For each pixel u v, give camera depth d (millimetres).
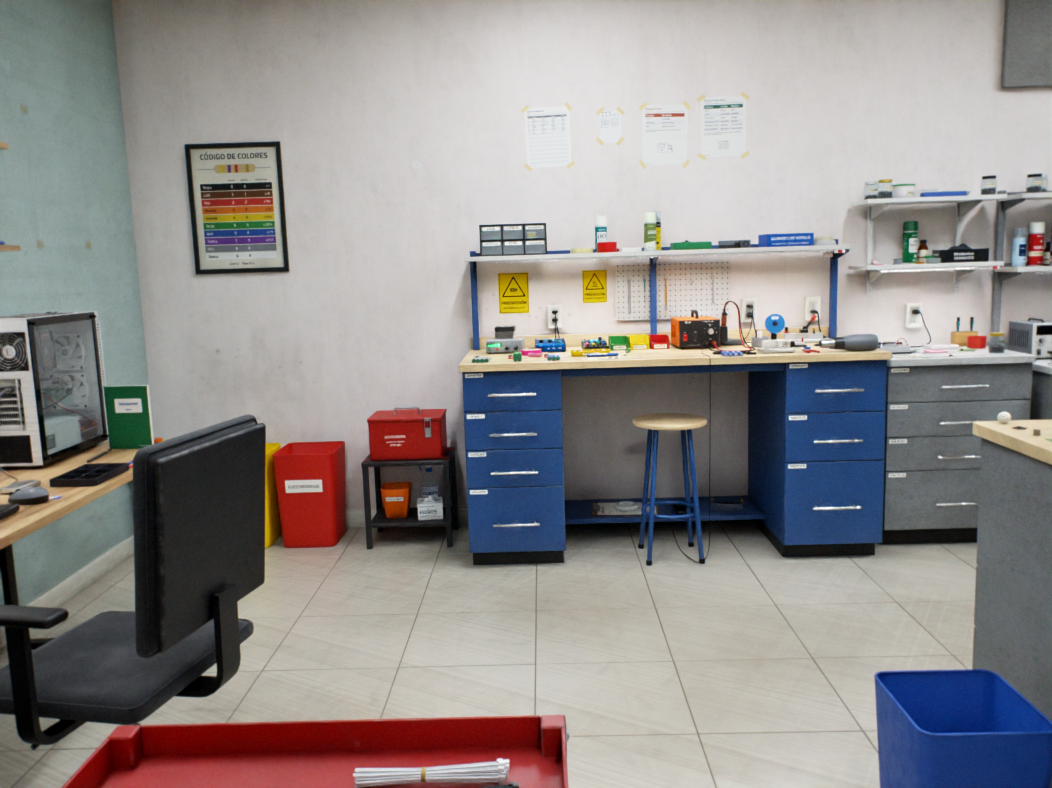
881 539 3793
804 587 3512
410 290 4356
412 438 4112
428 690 2755
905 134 4217
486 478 3779
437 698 2702
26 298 3415
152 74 4226
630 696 2676
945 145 4222
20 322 2594
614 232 4302
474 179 4275
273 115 4245
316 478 4151
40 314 2803
